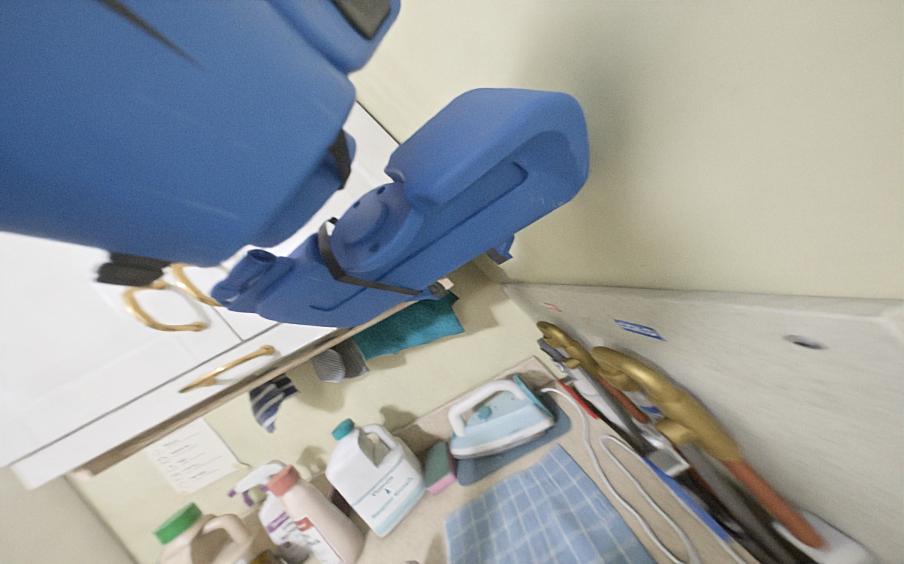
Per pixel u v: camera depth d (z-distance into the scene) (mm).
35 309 291
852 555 144
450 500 405
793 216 66
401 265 110
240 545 446
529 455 410
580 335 289
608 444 359
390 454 464
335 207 297
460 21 101
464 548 323
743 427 150
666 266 115
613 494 295
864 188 53
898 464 84
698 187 78
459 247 114
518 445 433
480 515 354
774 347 88
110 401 282
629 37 64
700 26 54
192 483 578
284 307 106
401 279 122
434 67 138
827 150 53
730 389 130
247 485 460
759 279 86
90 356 290
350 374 483
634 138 82
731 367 115
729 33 51
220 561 422
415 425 568
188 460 581
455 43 113
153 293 290
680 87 64
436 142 74
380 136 301
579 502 307
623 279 151
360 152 300
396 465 443
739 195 72
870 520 121
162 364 285
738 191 71
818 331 72
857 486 109
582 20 69
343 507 481
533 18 79
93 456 274
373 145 301
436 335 464
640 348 181
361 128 302
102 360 292
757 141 60
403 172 79
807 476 135
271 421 445
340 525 403
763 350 93
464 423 480
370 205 95
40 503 531
